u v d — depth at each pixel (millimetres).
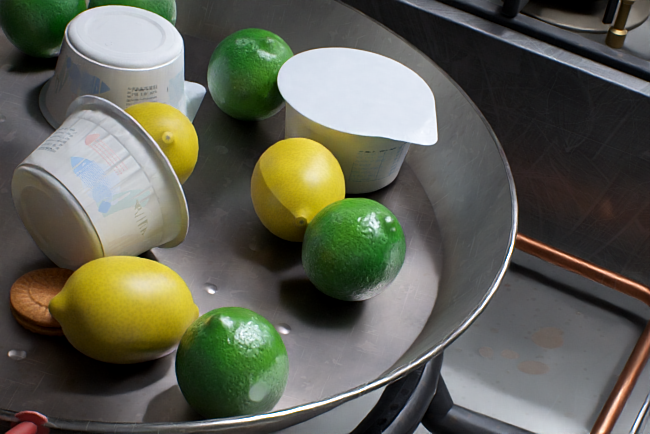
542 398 1120
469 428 972
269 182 923
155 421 816
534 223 1260
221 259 928
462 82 1228
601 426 1065
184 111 1027
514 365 1143
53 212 863
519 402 1113
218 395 790
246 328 794
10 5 1028
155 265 832
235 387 788
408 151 1041
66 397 819
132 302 812
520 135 1228
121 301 810
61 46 1002
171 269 913
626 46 1326
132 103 987
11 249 903
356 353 883
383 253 884
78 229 850
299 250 947
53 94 1009
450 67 1226
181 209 875
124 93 982
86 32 994
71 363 839
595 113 1193
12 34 1035
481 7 1218
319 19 1096
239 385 788
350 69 1012
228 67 1008
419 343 884
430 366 960
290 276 926
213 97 1027
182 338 807
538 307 1200
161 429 748
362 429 907
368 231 882
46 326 845
